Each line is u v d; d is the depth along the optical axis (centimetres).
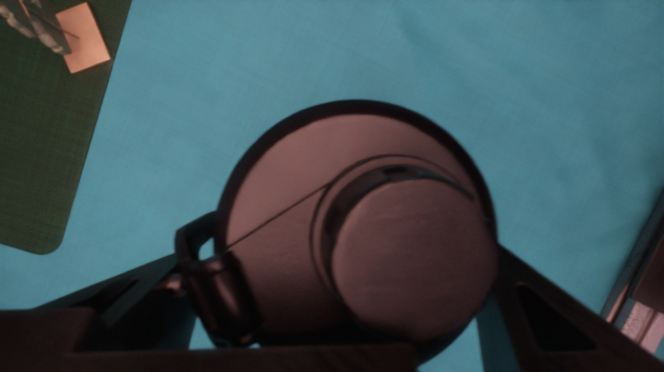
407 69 34.2
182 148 34.0
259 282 9.8
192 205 34.3
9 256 34.1
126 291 10.9
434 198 7.7
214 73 33.7
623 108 35.1
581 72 34.7
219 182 34.3
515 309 10.3
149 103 33.7
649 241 34.7
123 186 34.0
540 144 35.0
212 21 33.4
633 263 35.1
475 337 35.9
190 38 33.4
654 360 9.1
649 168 35.5
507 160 35.0
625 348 9.4
